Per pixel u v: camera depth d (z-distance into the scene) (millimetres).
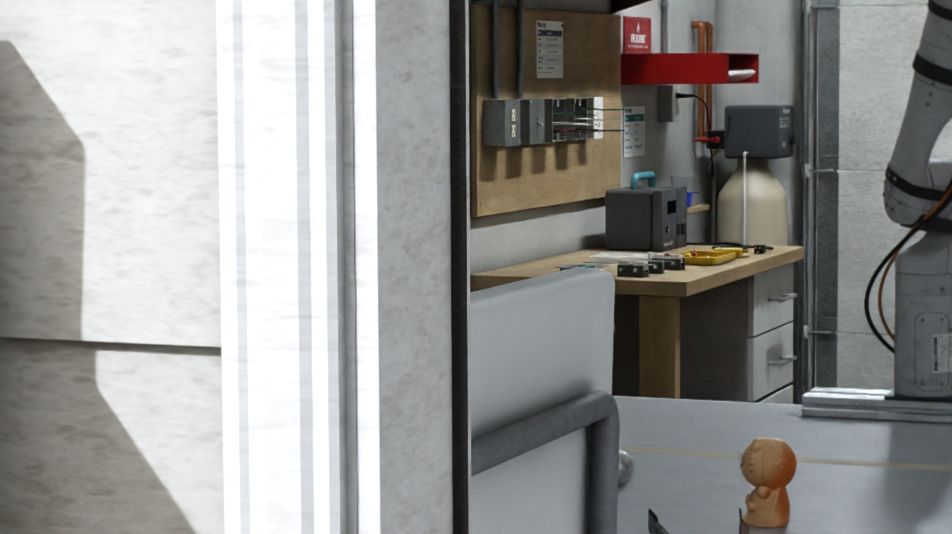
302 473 1009
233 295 1011
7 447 1094
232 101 1003
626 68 6320
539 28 5659
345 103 1001
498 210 5429
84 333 1066
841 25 7041
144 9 1044
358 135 1000
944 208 2954
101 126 1056
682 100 6921
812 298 7203
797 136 7178
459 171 1076
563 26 5810
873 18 6999
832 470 2657
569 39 5874
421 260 1047
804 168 7081
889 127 7011
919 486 2550
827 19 7056
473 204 5304
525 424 1541
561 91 5827
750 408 3162
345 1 997
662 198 5950
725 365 5798
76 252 1065
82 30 1058
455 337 1084
